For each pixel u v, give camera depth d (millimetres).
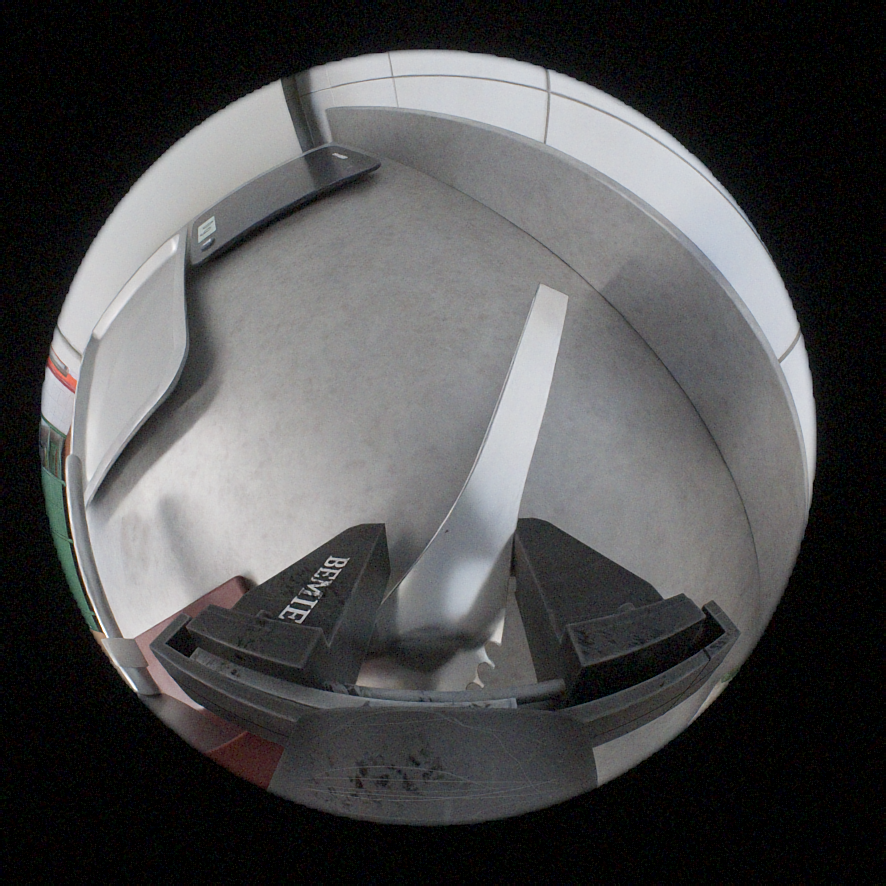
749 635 80
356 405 159
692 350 127
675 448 140
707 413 136
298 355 172
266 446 156
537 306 152
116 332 217
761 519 103
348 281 187
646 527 130
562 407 152
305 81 166
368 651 92
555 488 140
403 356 166
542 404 131
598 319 167
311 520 143
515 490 118
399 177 234
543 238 183
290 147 305
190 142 132
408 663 90
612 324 166
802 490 50
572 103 70
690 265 95
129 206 144
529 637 80
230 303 194
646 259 120
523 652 118
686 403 148
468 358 163
